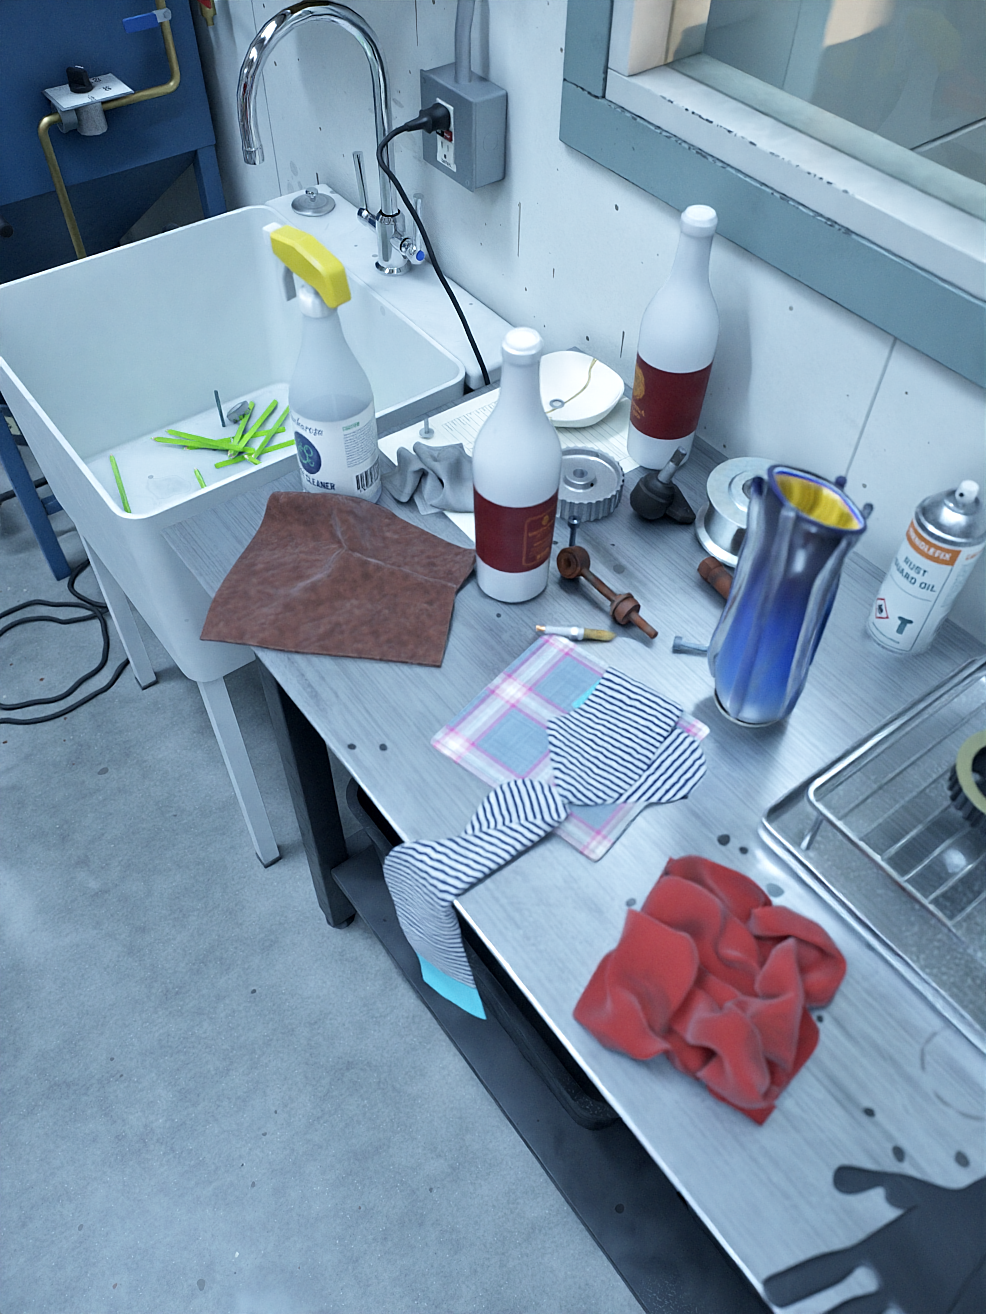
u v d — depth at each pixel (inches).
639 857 34.05
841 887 33.30
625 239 46.22
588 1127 53.32
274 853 72.44
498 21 46.36
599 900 33.06
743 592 34.14
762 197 38.74
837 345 39.50
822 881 32.60
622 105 42.47
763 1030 28.41
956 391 36.29
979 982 31.39
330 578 40.75
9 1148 61.18
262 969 68.20
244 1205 59.40
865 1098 29.35
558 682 38.45
